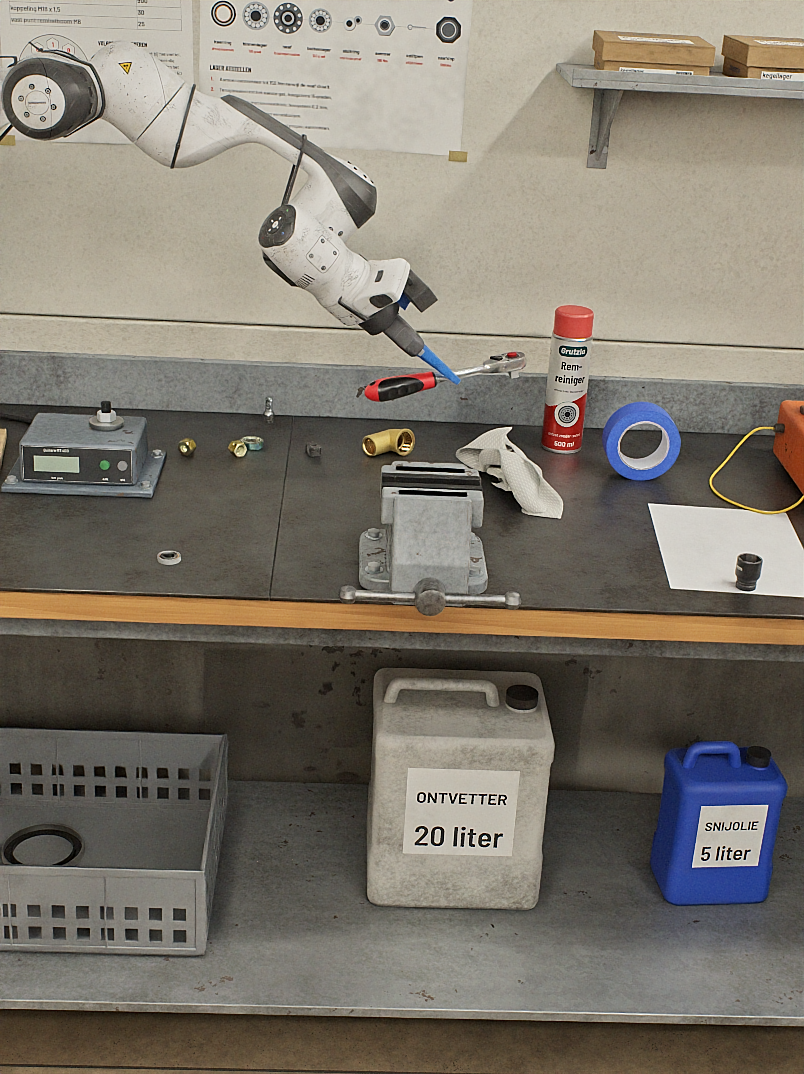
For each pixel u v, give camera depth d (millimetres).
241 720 2831
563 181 2429
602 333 2535
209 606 1925
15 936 2358
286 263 2012
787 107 2392
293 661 2782
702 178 2434
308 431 2489
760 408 2575
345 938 2416
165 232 2444
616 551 2108
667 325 2533
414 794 2401
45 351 2519
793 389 2562
